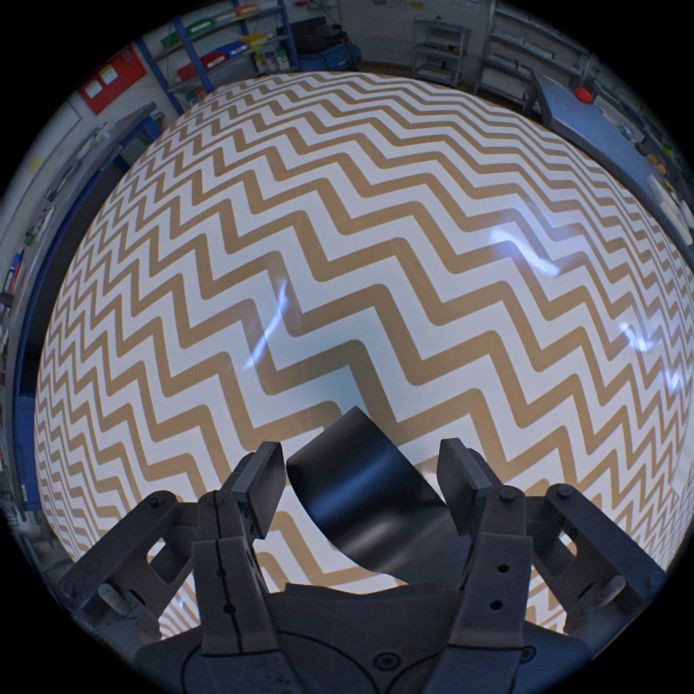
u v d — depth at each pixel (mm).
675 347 191
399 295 229
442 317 224
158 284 251
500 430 204
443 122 274
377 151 264
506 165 254
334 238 243
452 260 232
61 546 570
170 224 268
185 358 233
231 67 812
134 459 218
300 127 284
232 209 261
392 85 305
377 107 287
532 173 251
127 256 268
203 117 330
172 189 283
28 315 319
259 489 75
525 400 206
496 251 232
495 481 74
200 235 258
